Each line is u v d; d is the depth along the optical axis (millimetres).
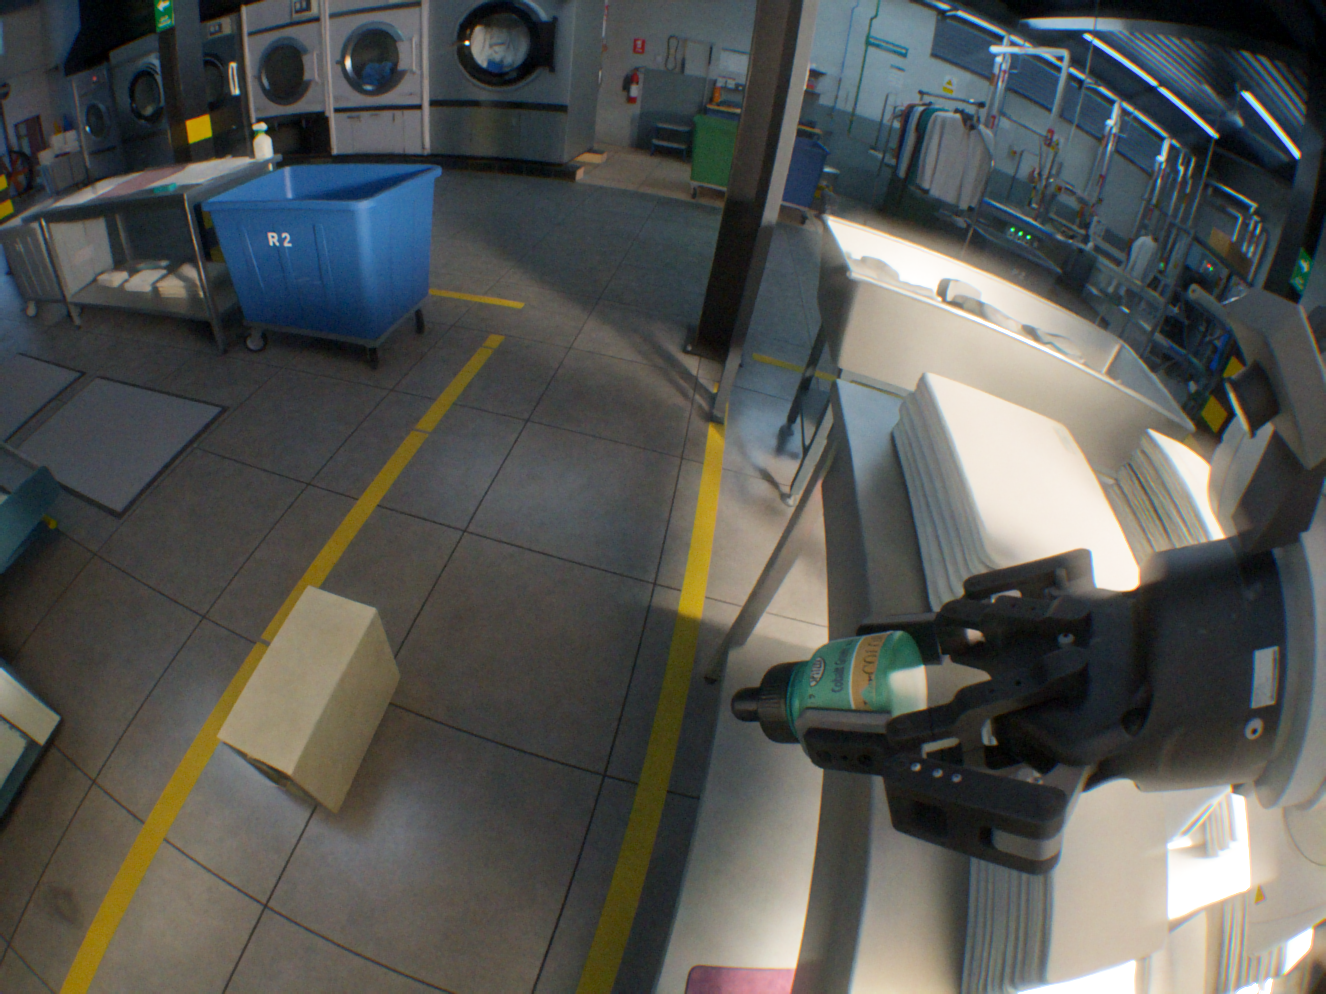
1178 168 3256
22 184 7833
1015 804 88
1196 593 72
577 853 1060
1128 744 78
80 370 2365
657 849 1067
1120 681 93
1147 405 1016
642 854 1058
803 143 4689
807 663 200
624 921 945
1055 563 157
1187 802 217
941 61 4479
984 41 4015
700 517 1813
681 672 1403
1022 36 3435
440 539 1693
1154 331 2481
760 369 2537
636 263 3404
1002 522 430
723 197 5065
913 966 246
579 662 1418
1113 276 3253
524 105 4625
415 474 1893
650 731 1282
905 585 511
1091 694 98
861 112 5401
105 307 2488
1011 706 115
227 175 2002
